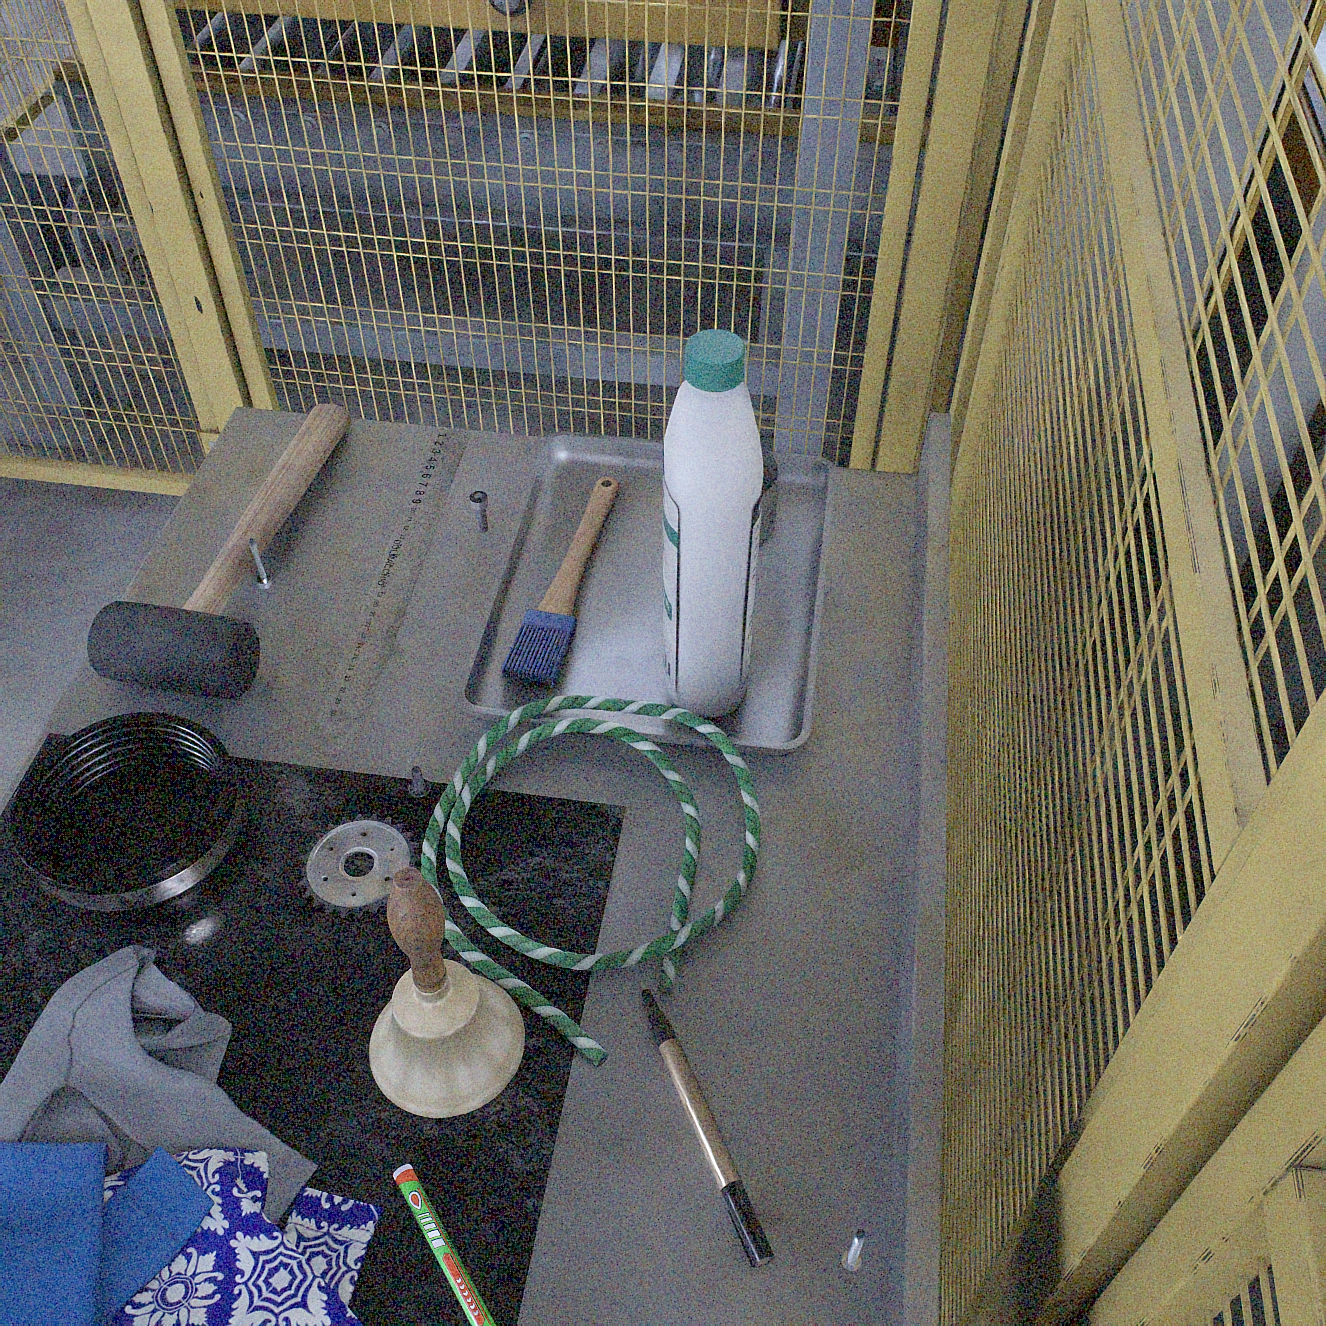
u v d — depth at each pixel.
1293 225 2.215
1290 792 0.401
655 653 0.896
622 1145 0.672
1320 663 1.524
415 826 0.801
